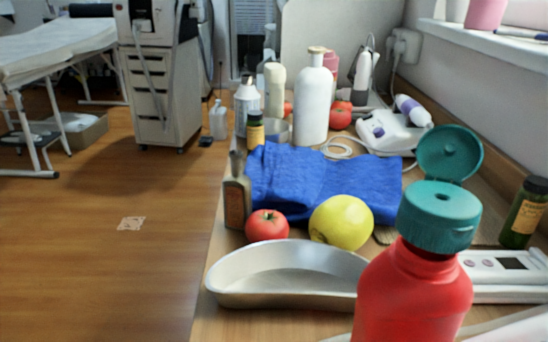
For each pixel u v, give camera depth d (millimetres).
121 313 1420
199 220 1960
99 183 2287
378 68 1149
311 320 383
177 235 1845
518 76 597
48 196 2144
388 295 220
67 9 3550
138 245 1774
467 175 218
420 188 214
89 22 3140
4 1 3697
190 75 2681
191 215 2000
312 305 387
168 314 1419
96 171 2423
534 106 562
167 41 2273
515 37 623
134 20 2200
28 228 1874
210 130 2907
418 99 936
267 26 2239
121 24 2255
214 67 4130
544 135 542
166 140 2624
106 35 2879
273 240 437
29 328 1351
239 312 390
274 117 823
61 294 1496
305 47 1114
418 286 213
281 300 382
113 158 2597
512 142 610
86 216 1976
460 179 218
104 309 1435
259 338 363
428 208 196
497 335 255
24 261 1661
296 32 1092
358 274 421
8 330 1345
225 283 416
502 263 420
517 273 407
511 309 401
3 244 1761
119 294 1503
